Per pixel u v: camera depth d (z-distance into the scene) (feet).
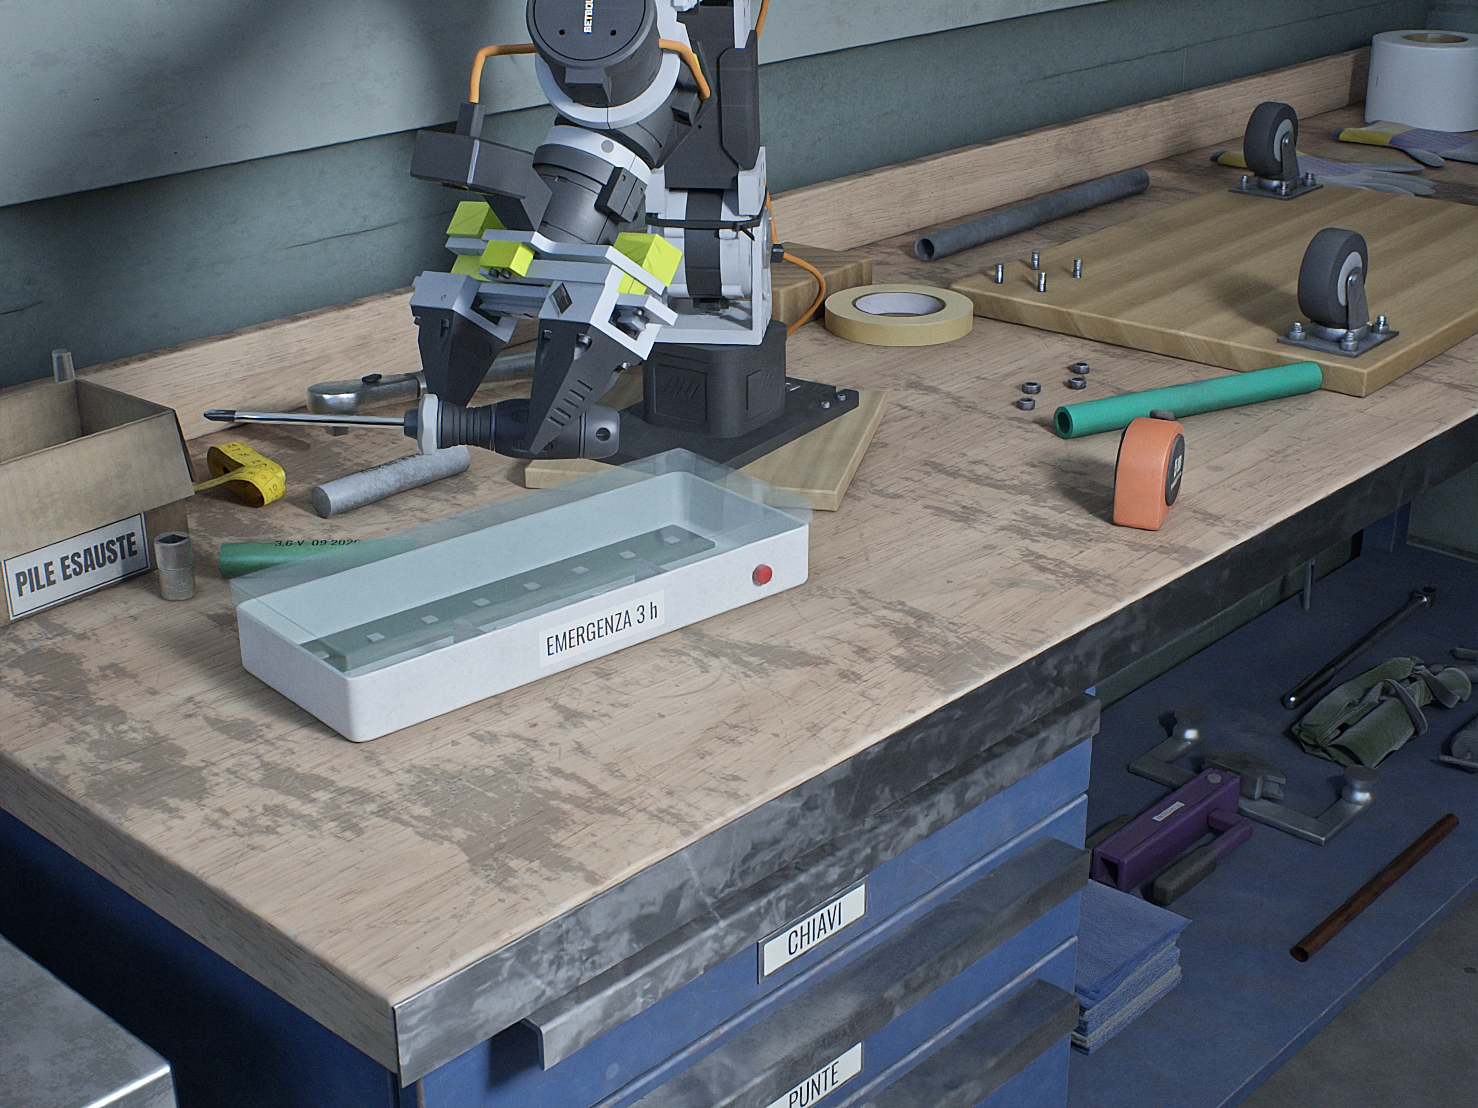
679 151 4.507
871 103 6.768
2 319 4.694
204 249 5.040
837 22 6.361
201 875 3.183
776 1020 3.737
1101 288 5.983
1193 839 7.556
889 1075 4.128
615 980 3.233
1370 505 4.864
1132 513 4.454
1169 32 7.985
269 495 4.564
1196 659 9.046
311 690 3.636
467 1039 3.005
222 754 3.542
